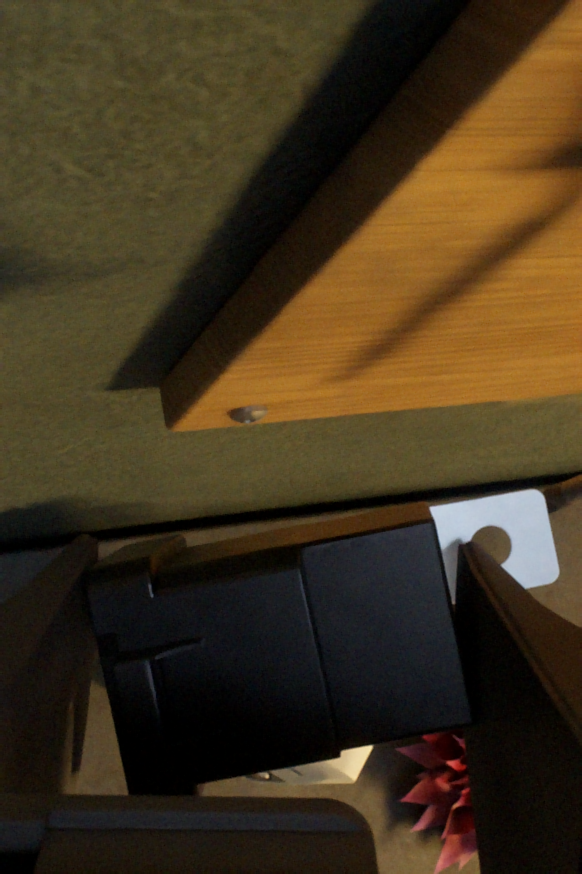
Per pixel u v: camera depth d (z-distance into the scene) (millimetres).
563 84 152
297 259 207
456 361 273
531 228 199
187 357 269
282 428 366
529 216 194
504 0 144
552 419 425
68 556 186
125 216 199
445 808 481
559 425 438
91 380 284
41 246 205
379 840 480
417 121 165
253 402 276
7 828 115
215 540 488
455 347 261
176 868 111
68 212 194
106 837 116
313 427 372
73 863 112
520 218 194
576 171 179
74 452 349
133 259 217
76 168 180
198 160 184
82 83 157
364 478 473
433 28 159
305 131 181
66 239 204
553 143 168
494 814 171
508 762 164
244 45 155
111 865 112
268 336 231
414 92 165
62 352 261
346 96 173
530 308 243
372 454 429
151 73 158
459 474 502
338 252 195
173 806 119
